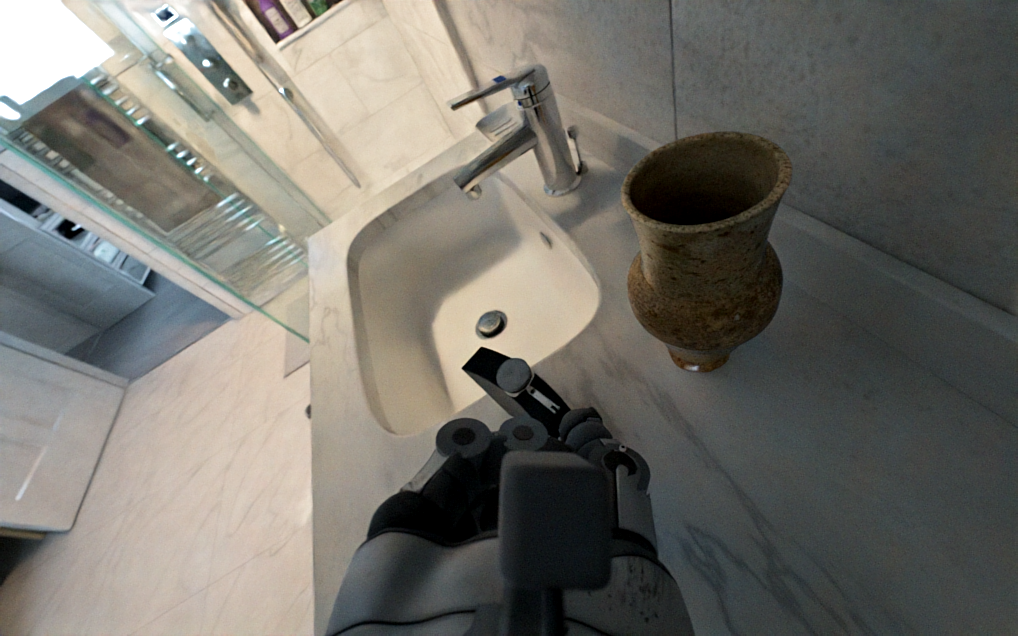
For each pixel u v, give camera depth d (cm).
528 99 40.0
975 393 22.0
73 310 307.9
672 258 18.5
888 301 23.7
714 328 20.7
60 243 281.7
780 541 22.1
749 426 26.1
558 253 54.9
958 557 19.2
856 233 24.7
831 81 20.9
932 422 22.6
